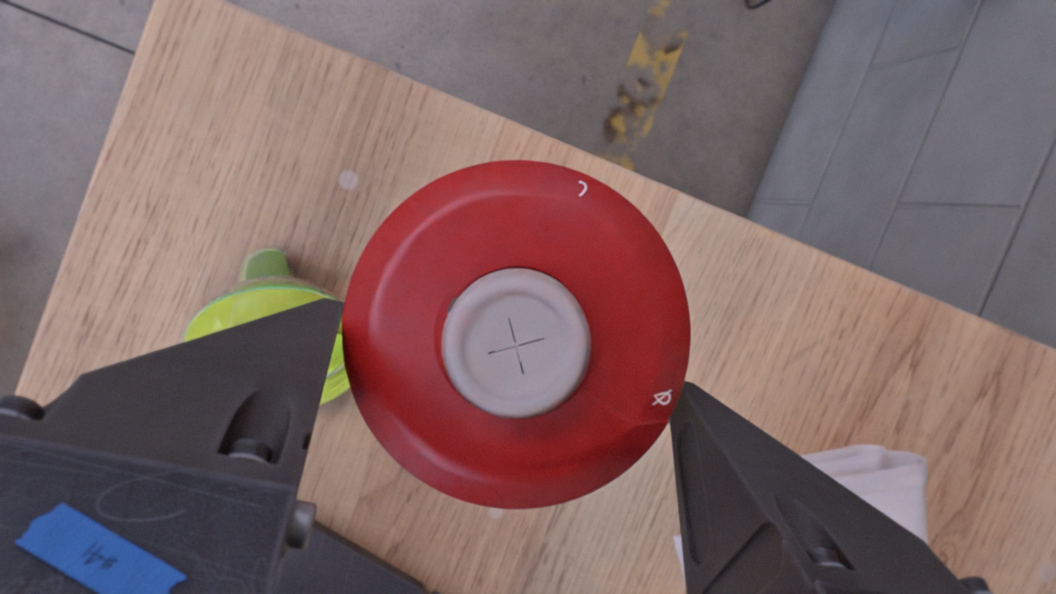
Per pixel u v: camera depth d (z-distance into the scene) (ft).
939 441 1.680
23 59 3.818
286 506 0.312
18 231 3.908
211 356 0.404
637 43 4.236
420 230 0.474
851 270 1.603
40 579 0.264
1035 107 2.587
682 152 4.346
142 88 1.370
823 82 4.132
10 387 3.992
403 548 1.538
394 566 1.538
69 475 0.293
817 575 0.383
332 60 1.409
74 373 1.411
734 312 1.577
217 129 1.395
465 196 0.476
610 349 0.475
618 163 4.301
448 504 1.540
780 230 3.988
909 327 1.637
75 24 3.832
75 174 3.914
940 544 1.711
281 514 0.308
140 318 1.415
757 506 0.433
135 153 1.381
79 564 0.270
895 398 1.652
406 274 0.473
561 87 4.207
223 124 1.396
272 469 0.333
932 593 0.400
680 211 1.536
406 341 0.473
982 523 1.720
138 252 1.401
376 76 1.423
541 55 4.171
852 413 1.642
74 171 3.912
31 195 3.897
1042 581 1.760
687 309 0.491
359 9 4.012
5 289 3.932
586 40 4.196
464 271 0.472
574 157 1.493
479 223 0.473
